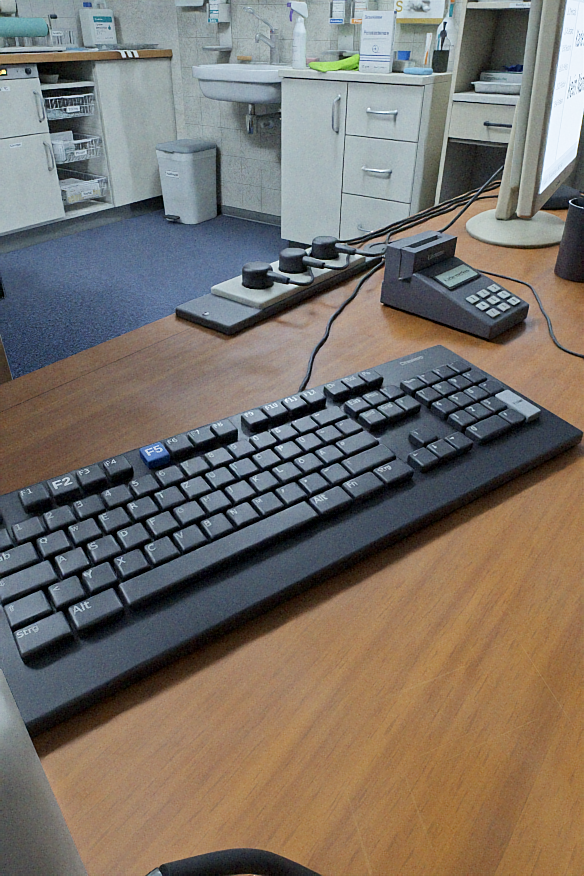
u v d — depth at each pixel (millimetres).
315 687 315
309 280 758
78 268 3032
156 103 3633
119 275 2952
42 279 2899
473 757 285
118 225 3680
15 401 550
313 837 257
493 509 432
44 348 2286
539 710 305
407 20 2687
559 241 954
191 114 3694
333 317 705
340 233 2913
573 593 368
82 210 3512
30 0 3396
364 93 2543
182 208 3666
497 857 251
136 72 3451
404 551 396
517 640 340
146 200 3880
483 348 647
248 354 631
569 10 738
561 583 375
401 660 328
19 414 531
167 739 291
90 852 251
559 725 299
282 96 2768
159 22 3542
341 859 250
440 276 693
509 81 2497
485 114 2400
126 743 290
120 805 267
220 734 294
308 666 325
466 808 267
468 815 264
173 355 628
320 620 350
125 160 3587
